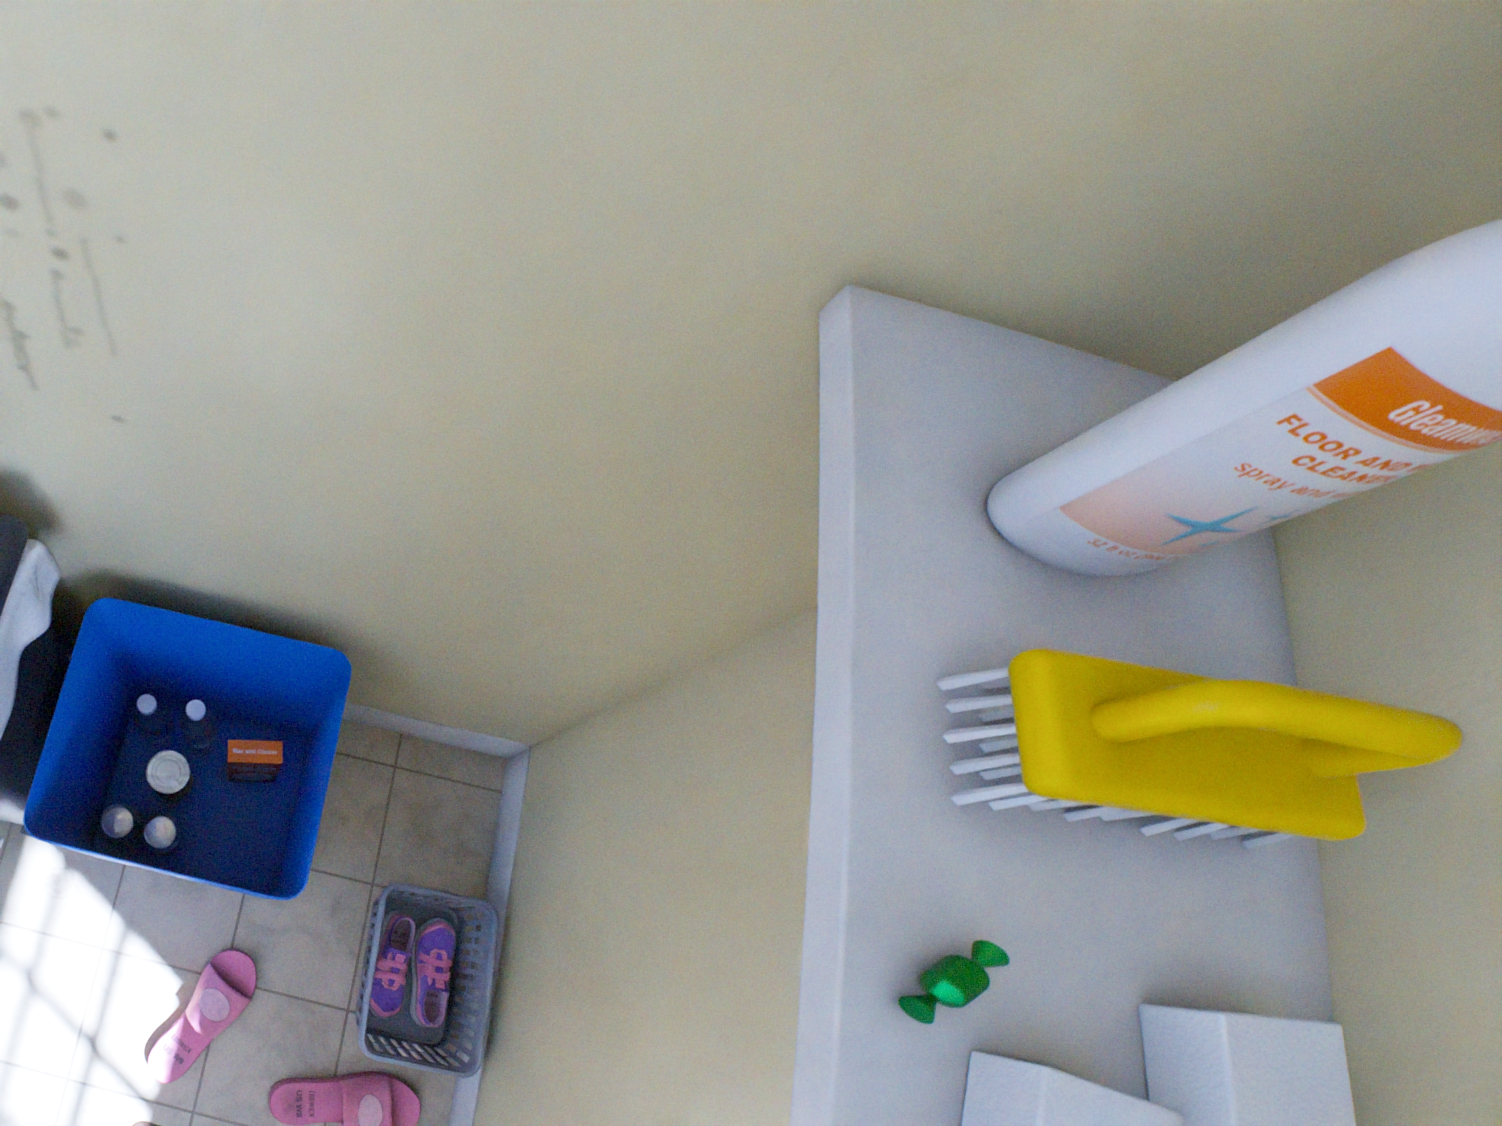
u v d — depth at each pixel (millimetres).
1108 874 249
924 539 280
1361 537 254
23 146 359
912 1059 234
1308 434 190
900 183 274
